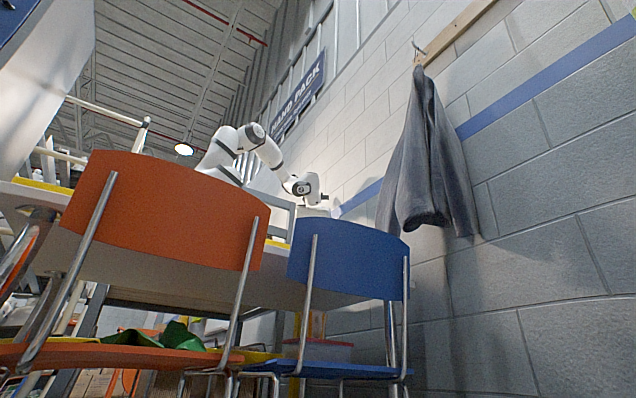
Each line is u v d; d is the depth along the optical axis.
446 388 0.995
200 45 6.182
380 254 0.960
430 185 1.156
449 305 1.069
